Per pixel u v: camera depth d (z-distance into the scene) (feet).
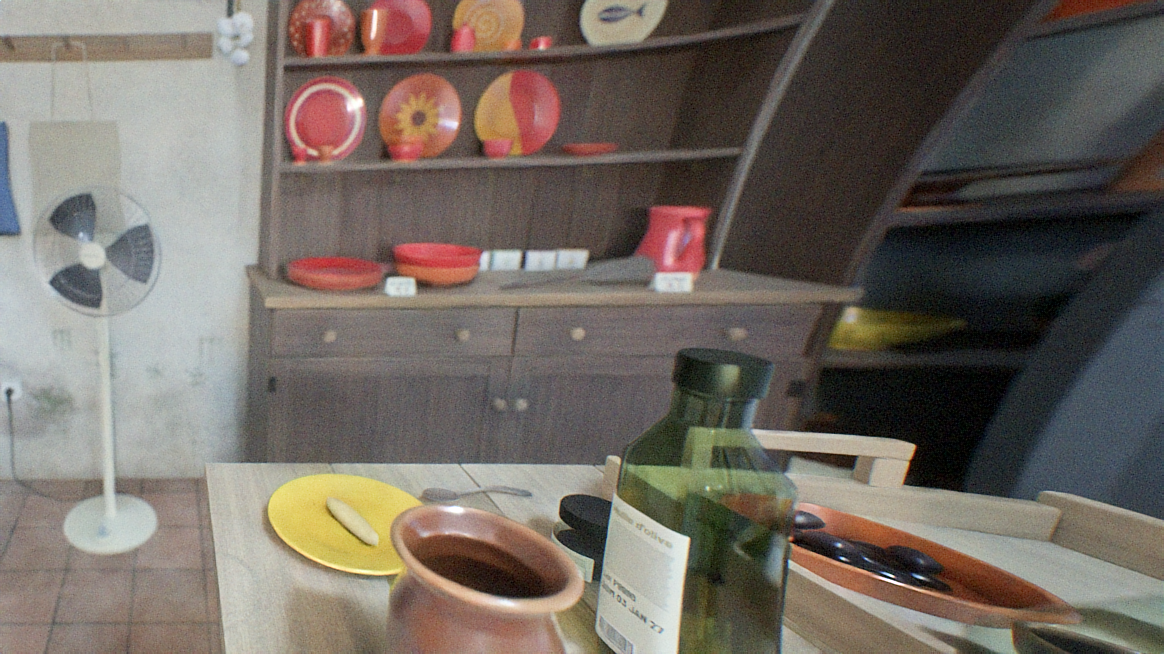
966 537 2.430
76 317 7.643
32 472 8.217
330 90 6.802
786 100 6.810
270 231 6.514
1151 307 5.280
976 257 7.293
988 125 6.988
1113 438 5.512
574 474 2.651
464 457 6.303
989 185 7.122
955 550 2.196
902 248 7.270
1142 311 5.287
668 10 6.612
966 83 5.961
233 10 6.692
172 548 6.815
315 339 5.990
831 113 6.513
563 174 7.031
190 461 8.130
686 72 6.757
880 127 6.251
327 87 6.790
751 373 1.409
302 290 6.097
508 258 6.825
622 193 7.076
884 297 7.401
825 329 6.474
